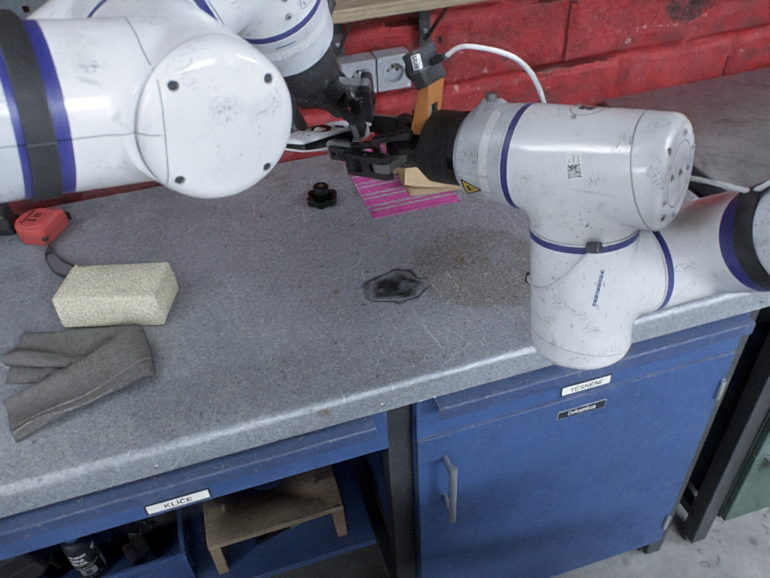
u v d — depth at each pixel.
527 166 0.589
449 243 1.158
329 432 0.926
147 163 0.390
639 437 1.224
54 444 0.868
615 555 1.516
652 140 0.528
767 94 1.525
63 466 0.842
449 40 1.377
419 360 0.948
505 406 1.046
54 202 1.338
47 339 0.996
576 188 0.568
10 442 0.874
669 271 0.629
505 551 1.344
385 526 1.614
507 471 1.161
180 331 1.020
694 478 1.635
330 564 1.663
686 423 1.244
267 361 0.962
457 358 0.948
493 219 1.207
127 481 0.871
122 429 0.881
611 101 1.542
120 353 0.945
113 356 0.945
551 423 1.110
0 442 0.875
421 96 0.665
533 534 1.335
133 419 0.893
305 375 0.938
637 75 1.564
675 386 1.154
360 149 0.709
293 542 1.562
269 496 1.513
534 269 0.646
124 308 1.007
